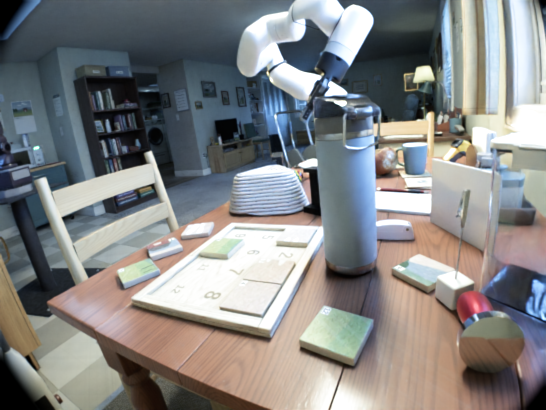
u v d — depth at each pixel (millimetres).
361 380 245
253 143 6799
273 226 599
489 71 864
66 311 391
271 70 987
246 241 561
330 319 315
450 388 220
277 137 7673
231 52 5135
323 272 430
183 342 318
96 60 3588
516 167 254
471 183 430
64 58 3192
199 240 606
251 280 405
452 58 2477
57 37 2804
